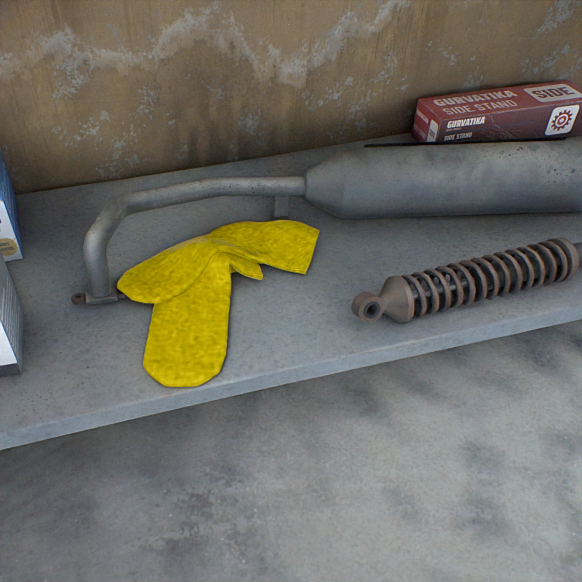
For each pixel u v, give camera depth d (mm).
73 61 811
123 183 906
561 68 1022
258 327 667
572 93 944
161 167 947
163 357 627
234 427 740
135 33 808
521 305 681
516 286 669
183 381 602
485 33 942
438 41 930
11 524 656
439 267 663
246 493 673
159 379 608
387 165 750
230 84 888
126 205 723
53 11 765
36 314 694
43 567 620
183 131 917
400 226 802
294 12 844
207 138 935
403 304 633
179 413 759
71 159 901
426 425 736
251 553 623
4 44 775
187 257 725
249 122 936
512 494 666
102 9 778
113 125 883
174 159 944
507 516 647
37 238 806
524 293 696
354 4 859
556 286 703
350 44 896
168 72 853
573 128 955
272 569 611
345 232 796
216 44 845
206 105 899
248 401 770
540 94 945
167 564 618
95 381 615
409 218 815
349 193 756
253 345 646
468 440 719
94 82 836
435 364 808
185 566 616
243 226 800
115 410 592
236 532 640
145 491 679
